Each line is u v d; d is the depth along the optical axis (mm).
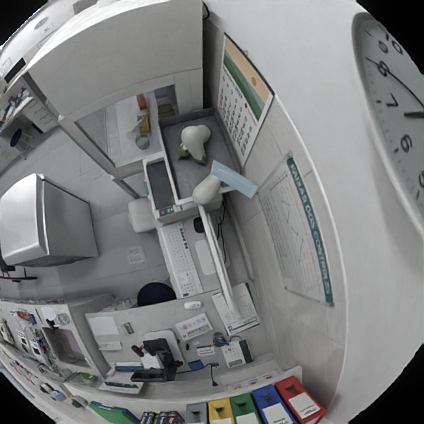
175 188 778
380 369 78
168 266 1217
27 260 1090
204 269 1201
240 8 272
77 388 421
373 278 211
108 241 1996
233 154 807
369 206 213
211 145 867
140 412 414
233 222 1198
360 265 249
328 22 105
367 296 223
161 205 1096
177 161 853
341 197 280
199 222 1236
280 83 334
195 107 873
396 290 144
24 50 635
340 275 313
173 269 1201
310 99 270
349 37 79
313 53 195
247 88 481
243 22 312
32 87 380
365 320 217
